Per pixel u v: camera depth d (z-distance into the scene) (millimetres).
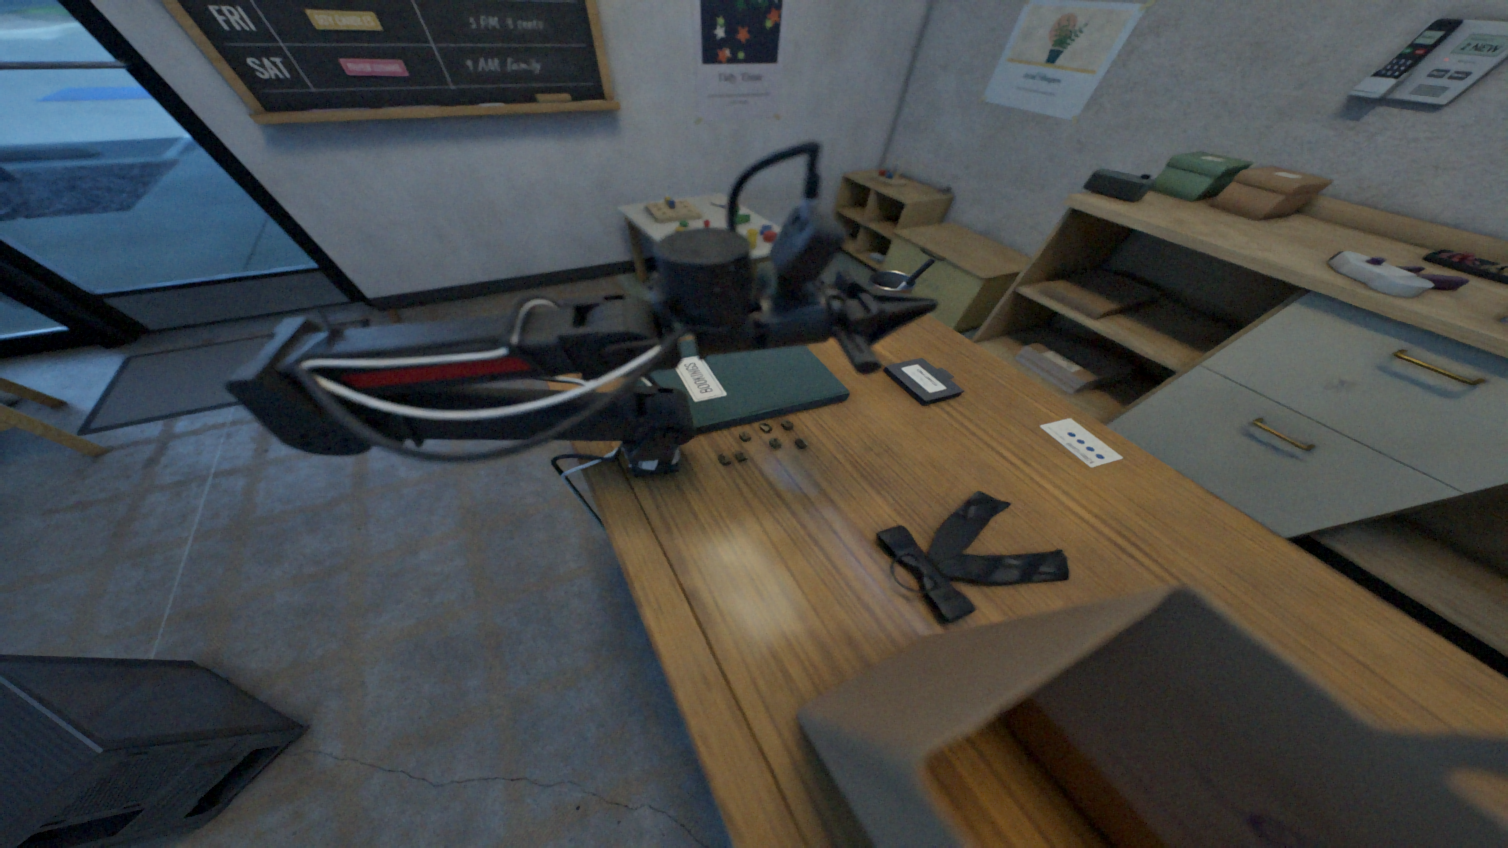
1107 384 1827
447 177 1846
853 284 347
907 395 641
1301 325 1092
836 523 483
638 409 441
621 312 322
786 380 624
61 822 723
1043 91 1777
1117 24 1512
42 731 679
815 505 499
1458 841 143
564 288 2438
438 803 916
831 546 463
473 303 2296
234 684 1053
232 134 1504
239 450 1555
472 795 926
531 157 1904
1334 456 1139
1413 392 987
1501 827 133
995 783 328
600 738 1003
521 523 1388
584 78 1736
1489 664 1181
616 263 2497
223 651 1102
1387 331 983
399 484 1477
